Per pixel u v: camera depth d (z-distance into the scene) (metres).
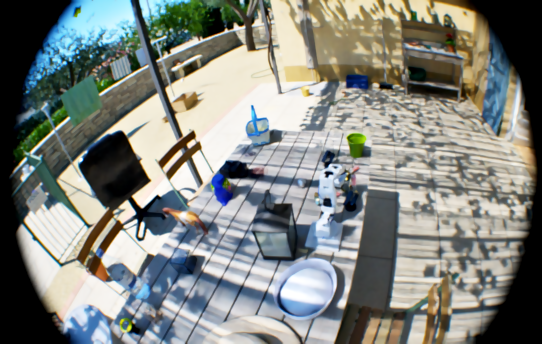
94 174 1.524
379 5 3.055
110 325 0.756
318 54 4.151
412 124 2.800
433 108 3.060
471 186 1.785
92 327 0.697
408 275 1.381
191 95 4.719
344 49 3.892
